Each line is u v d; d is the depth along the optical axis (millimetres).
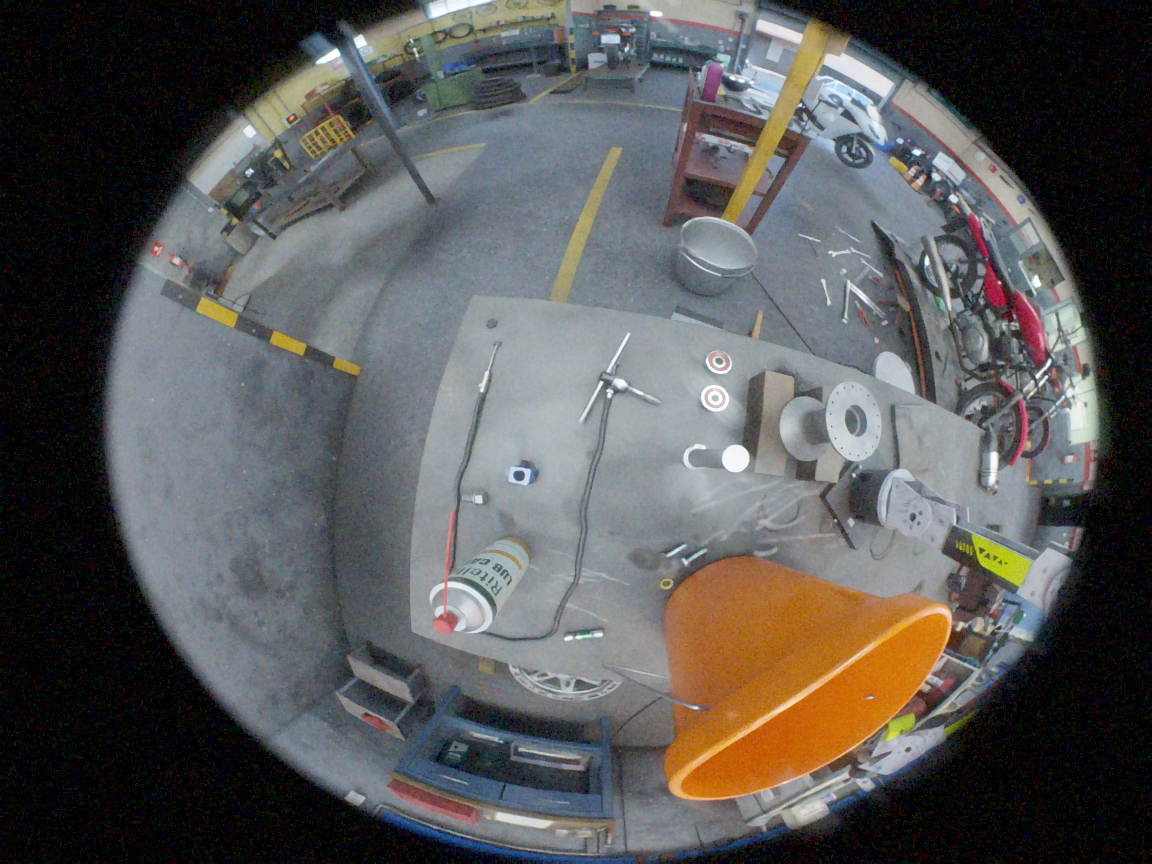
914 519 219
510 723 954
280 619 572
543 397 374
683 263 1137
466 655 1041
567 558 346
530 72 2110
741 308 1282
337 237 1414
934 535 176
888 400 375
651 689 148
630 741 929
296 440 880
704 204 1195
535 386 376
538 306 393
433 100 1545
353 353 1259
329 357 1005
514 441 367
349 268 1352
